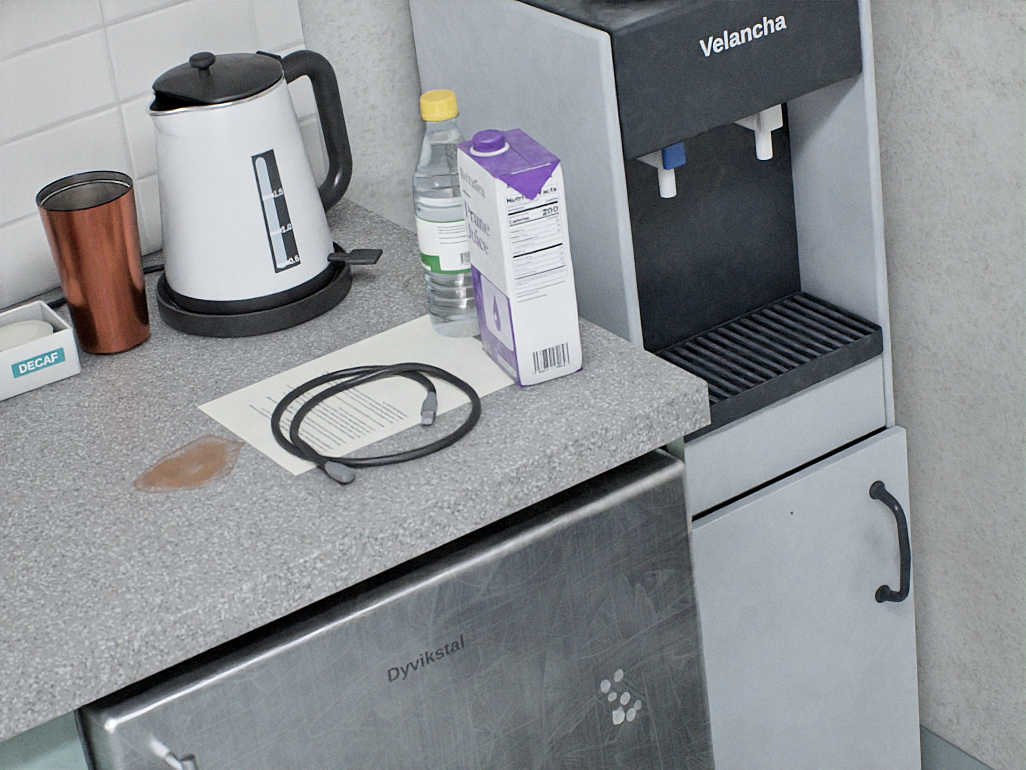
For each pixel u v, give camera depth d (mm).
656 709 2171
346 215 2480
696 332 2585
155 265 2414
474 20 2404
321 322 2269
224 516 1976
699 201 2529
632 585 2106
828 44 2388
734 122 2478
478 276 2128
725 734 2598
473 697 2046
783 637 2599
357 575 1937
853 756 2727
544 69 2330
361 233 2436
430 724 2030
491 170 2032
